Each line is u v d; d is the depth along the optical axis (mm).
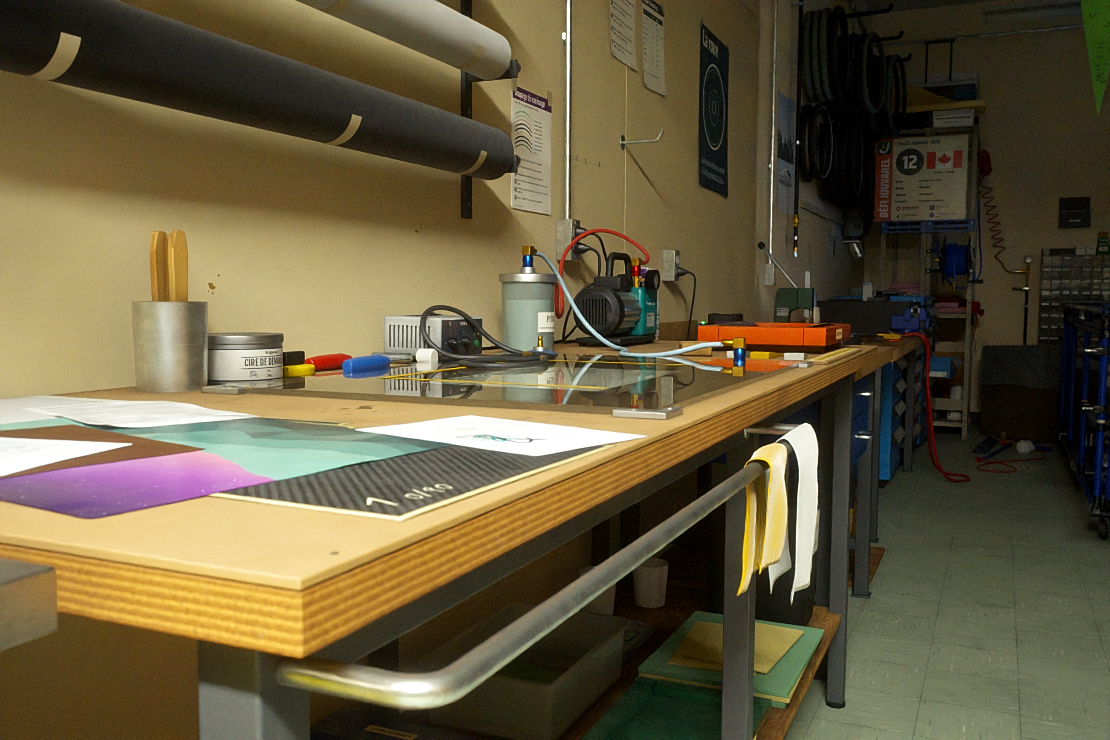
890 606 3255
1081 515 4622
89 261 1228
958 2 7675
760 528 1167
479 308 2153
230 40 1256
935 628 3042
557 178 2503
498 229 2220
